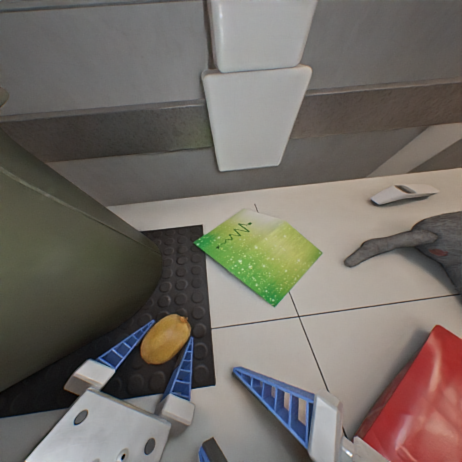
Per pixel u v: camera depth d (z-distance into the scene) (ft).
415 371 0.463
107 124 0.756
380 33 0.835
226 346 0.580
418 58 0.961
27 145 0.806
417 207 0.963
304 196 1.069
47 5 0.581
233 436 0.451
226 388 0.512
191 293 0.691
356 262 0.704
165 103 0.753
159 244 0.860
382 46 0.886
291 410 0.265
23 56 0.758
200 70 0.889
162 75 0.889
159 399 0.503
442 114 0.936
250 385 0.322
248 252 0.680
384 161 1.914
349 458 0.210
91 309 0.356
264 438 0.446
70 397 0.506
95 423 0.276
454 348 0.484
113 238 0.420
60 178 0.343
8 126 0.711
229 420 0.470
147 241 0.698
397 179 1.138
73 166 1.415
